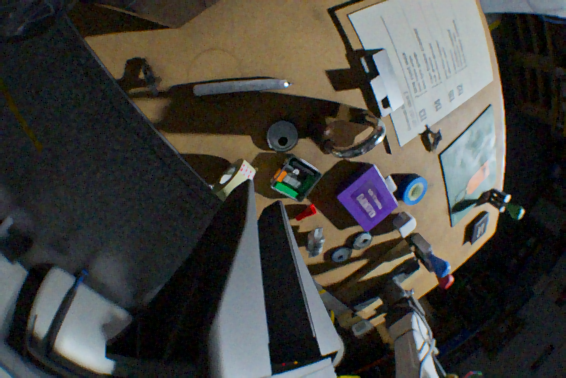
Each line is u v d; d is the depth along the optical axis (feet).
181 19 0.527
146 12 0.333
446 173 1.194
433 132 1.045
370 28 0.732
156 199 3.495
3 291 1.987
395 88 0.860
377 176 1.015
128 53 0.614
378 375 9.188
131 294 4.483
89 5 0.458
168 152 3.187
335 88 0.848
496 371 4.929
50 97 2.186
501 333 6.244
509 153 5.100
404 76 0.853
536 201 8.259
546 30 1.751
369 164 1.016
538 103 3.416
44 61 1.860
